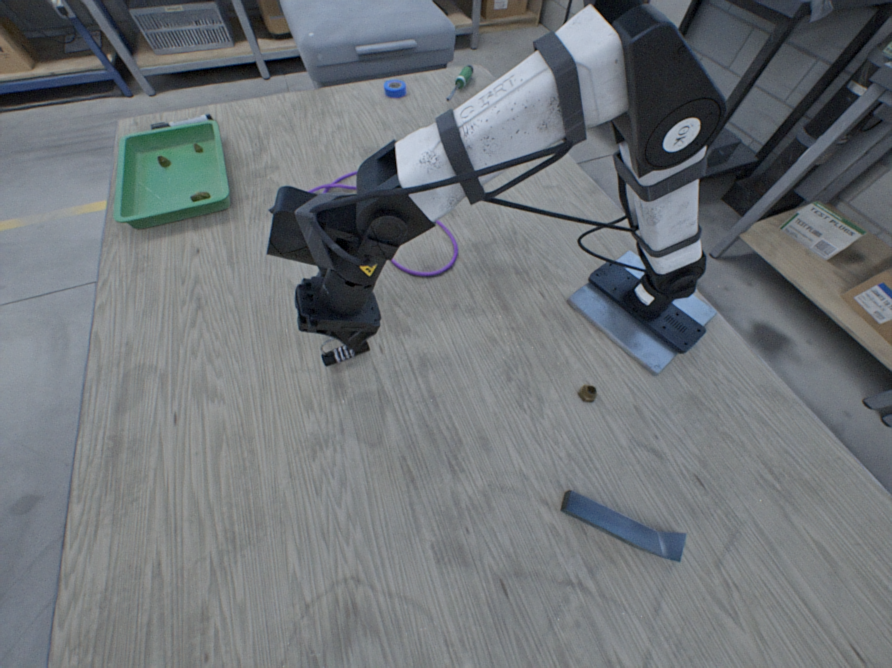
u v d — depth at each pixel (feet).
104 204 5.937
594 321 1.878
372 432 1.563
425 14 3.380
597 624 1.243
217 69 8.492
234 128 2.743
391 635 1.208
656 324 1.834
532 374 1.739
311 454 1.506
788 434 1.628
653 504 1.452
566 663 1.186
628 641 1.222
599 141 7.474
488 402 1.655
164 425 1.546
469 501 1.433
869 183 5.334
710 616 1.267
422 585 1.283
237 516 1.375
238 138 2.676
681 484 1.497
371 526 1.374
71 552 1.296
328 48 3.128
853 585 1.331
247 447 1.511
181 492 1.412
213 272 1.998
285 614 1.226
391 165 1.028
